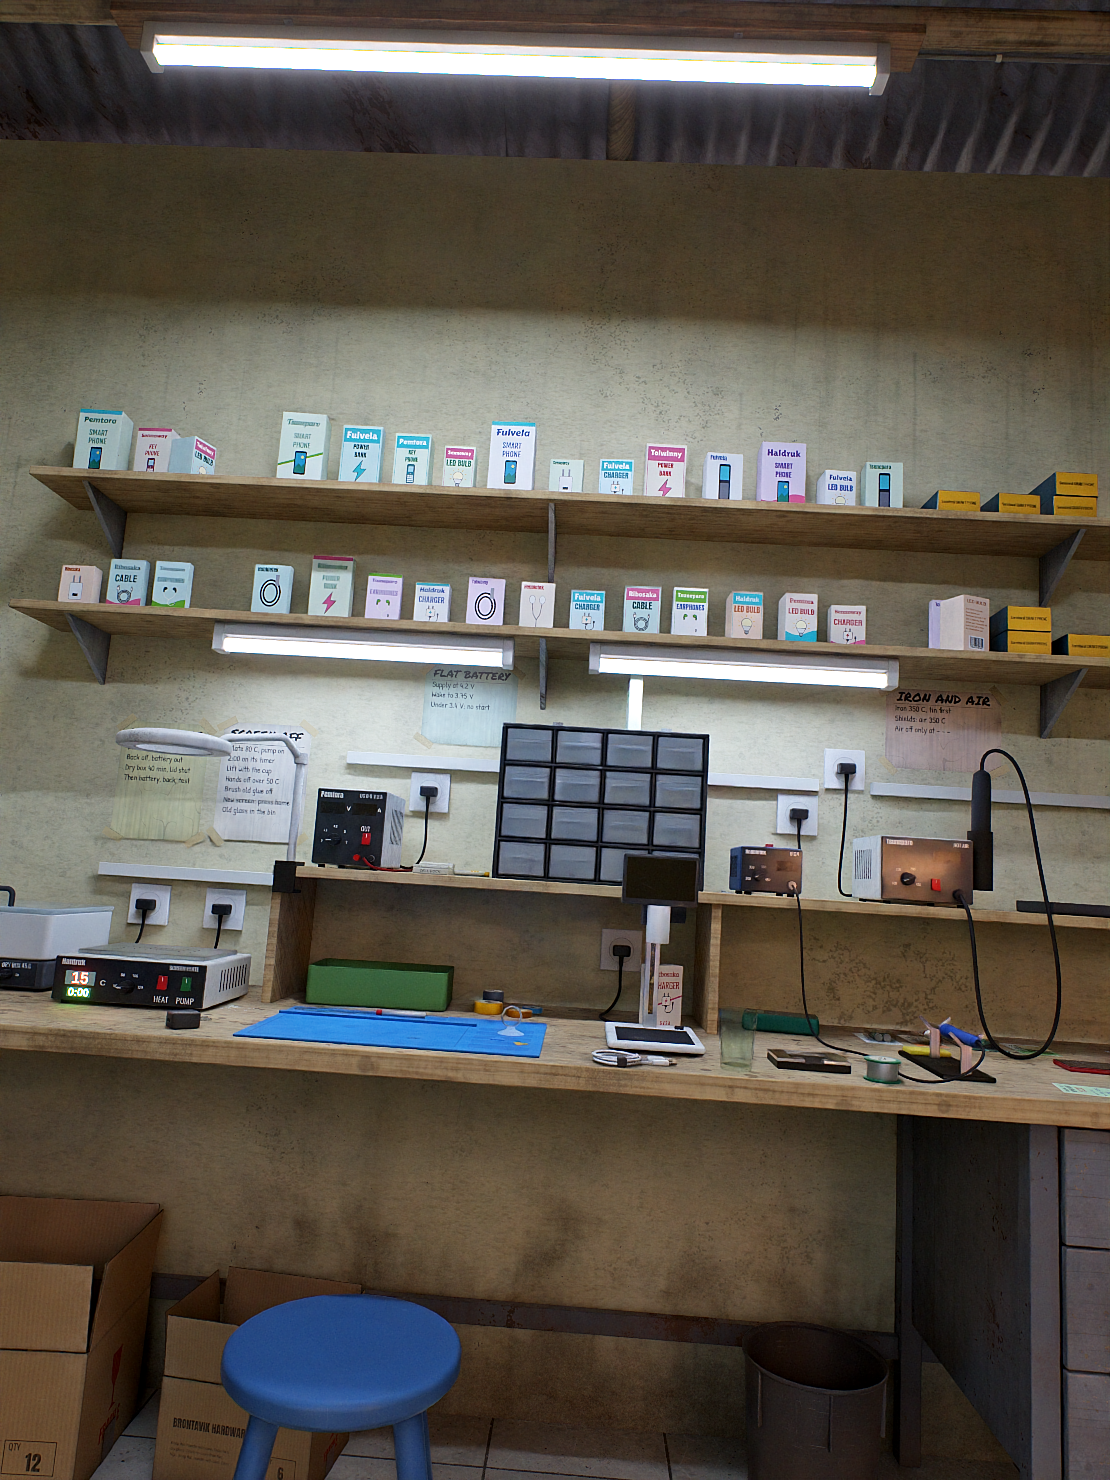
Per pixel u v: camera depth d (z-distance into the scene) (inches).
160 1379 74.83
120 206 89.57
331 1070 54.13
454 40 61.05
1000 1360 57.26
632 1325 72.89
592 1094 76.89
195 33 61.70
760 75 60.65
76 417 86.66
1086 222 86.37
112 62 89.21
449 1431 71.54
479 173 88.92
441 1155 76.58
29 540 85.11
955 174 87.43
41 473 77.55
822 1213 75.09
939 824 79.11
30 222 89.62
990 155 90.47
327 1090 77.57
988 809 71.55
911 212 87.03
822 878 78.77
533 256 87.55
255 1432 43.09
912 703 80.51
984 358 84.81
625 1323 72.92
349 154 89.61
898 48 60.53
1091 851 78.42
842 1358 67.61
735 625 76.89
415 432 85.45
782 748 80.41
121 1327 67.15
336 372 86.51
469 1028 62.88
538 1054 55.30
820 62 60.66
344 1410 42.08
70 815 81.45
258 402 86.32
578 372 85.79
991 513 74.64
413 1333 49.13
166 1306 75.59
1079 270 85.73
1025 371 84.52
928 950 77.70
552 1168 76.18
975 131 89.03
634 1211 75.53
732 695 81.18
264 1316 49.79
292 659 82.81
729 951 78.17
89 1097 78.06
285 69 88.22
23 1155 77.57
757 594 77.26
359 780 81.12
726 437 84.49
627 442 84.71
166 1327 65.19
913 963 77.59
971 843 69.91
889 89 86.64
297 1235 76.05
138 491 79.90
